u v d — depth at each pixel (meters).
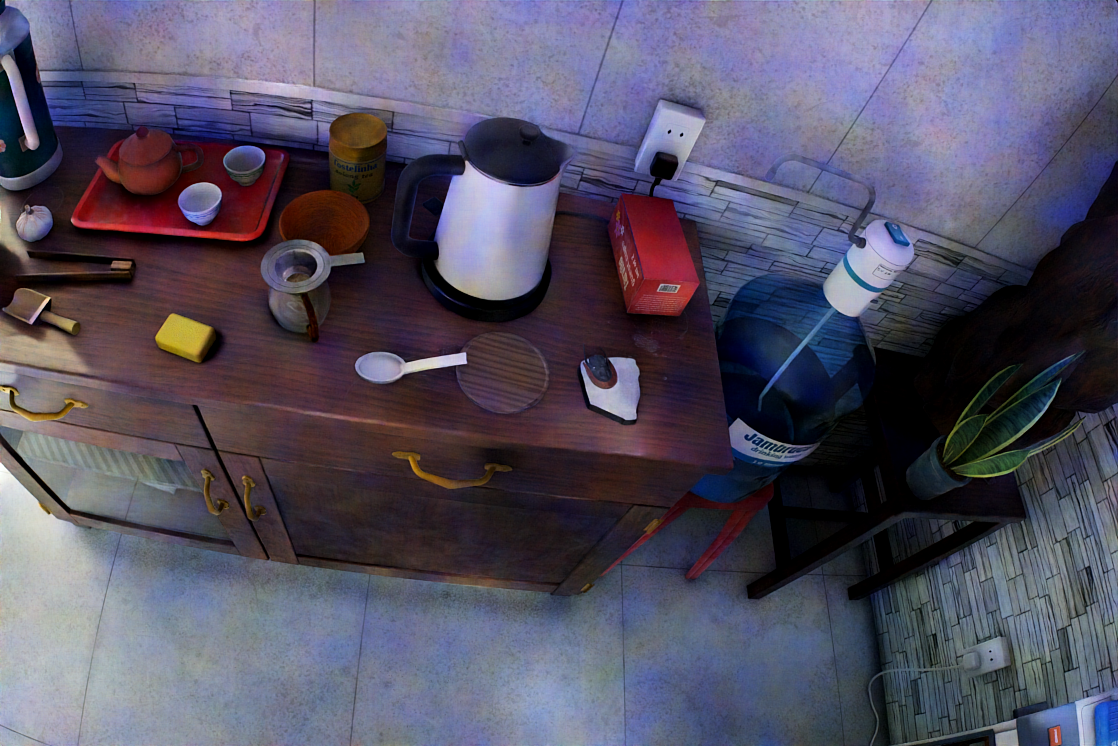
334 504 1.000
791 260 1.151
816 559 1.334
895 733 1.439
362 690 1.257
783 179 0.997
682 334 0.925
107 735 1.041
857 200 1.025
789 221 1.071
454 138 0.943
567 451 0.784
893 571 1.502
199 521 1.249
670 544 1.623
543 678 1.367
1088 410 0.976
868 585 1.587
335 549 1.194
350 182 0.870
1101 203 0.837
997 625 1.211
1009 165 0.927
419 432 0.750
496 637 1.393
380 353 0.768
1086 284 0.861
